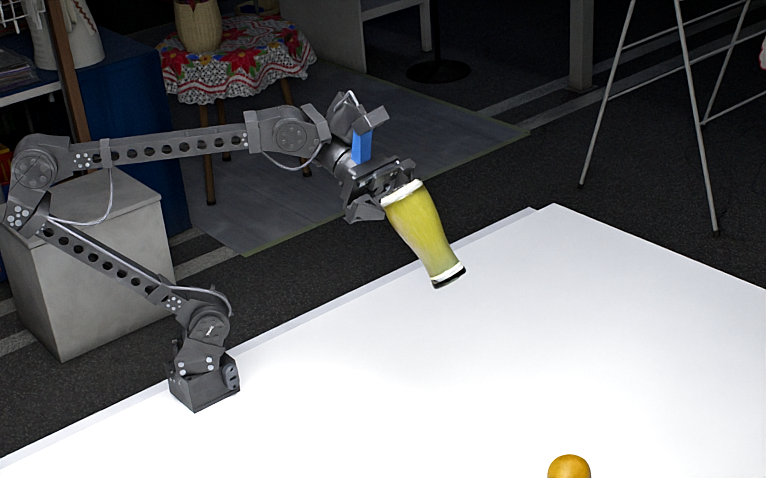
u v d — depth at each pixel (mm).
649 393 1774
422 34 5847
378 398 1822
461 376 1859
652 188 4182
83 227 3300
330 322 2047
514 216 2380
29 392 3293
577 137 4678
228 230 4150
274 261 3906
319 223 4140
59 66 3535
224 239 4086
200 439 1762
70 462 1737
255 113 1672
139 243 3456
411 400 1810
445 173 4459
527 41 5895
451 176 4429
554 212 2375
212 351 1792
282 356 1958
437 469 1649
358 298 2117
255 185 4499
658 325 1949
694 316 1965
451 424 1744
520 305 2046
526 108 5026
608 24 6045
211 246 4050
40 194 1607
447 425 1743
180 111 5356
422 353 1930
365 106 5210
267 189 4455
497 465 1646
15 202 1605
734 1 6235
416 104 5178
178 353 1785
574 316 1997
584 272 2136
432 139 4781
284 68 4143
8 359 3468
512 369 1865
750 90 4998
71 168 1622
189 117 5271
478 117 4967
